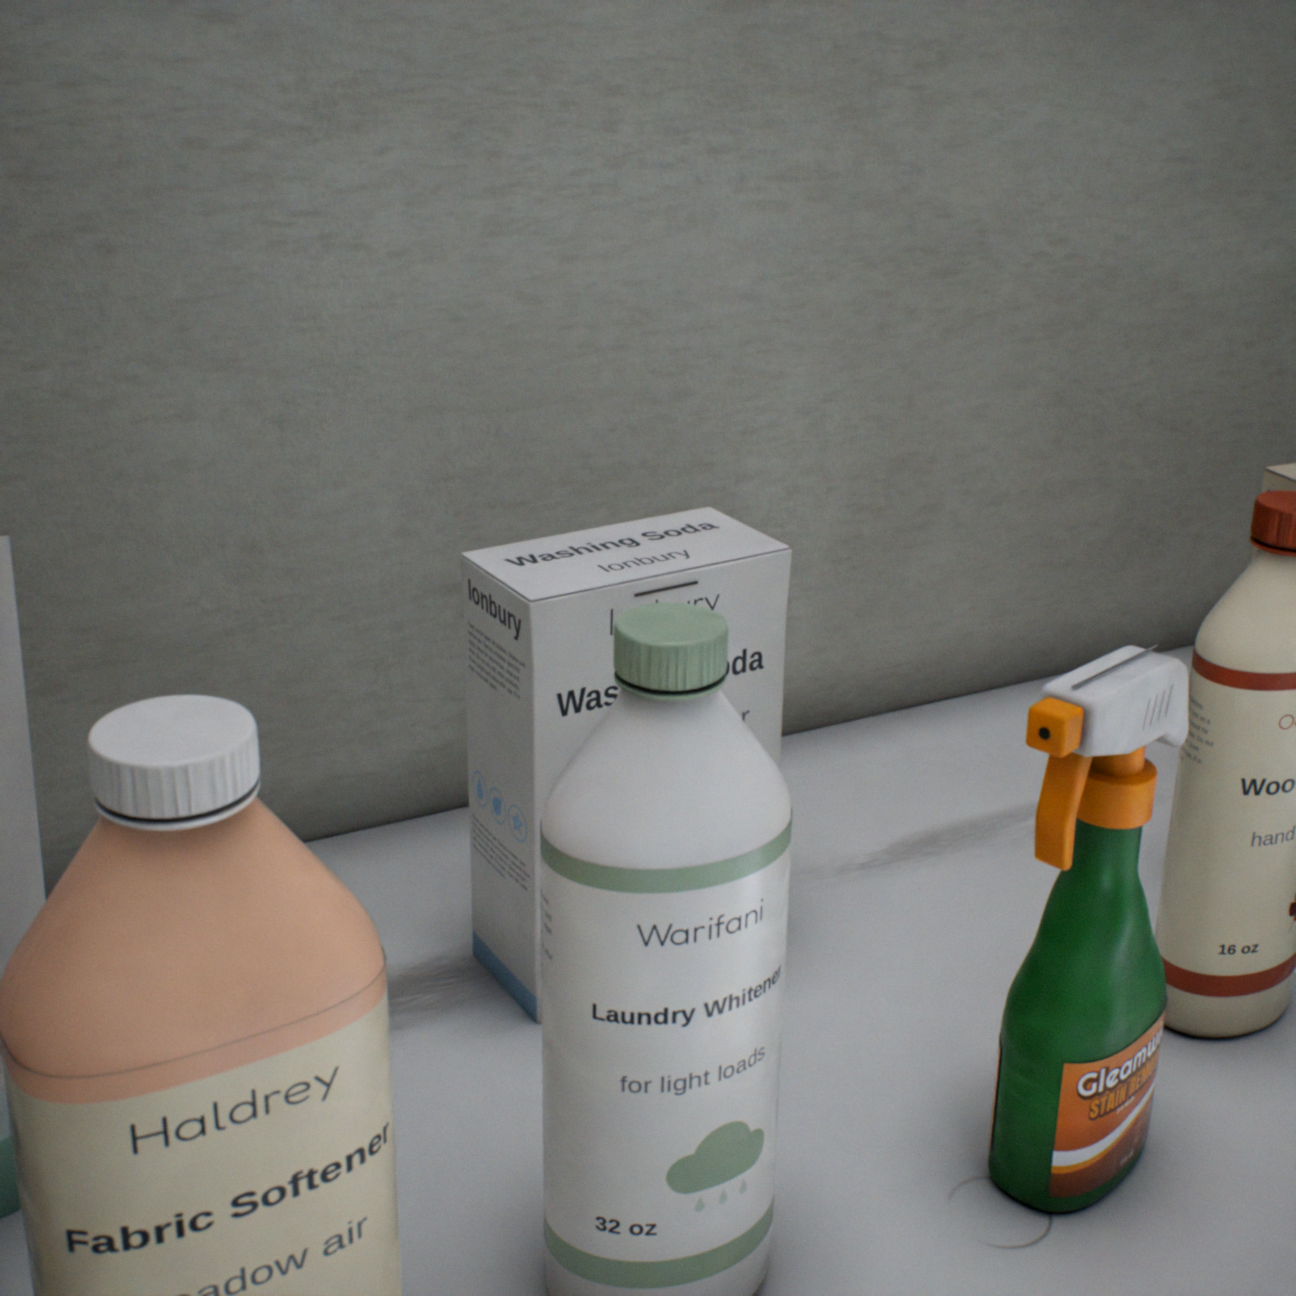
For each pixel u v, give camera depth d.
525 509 0.986
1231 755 0.769
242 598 0.926
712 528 0.842
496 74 0.896
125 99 0.818
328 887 0.514
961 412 1.107
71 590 0.882
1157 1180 0.731
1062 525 1.178
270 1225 0.518
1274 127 1.150
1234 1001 0.813
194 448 0.887
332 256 0.888
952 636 1.166
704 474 1.034
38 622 0.880
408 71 0.875
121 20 0.806
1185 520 1.231
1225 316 1.185
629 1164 0.614
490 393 0.953
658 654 0.565
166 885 0.483
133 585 0.896
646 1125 0.608
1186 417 1.199
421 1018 0.832
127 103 0.819
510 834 0.813
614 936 0.582
